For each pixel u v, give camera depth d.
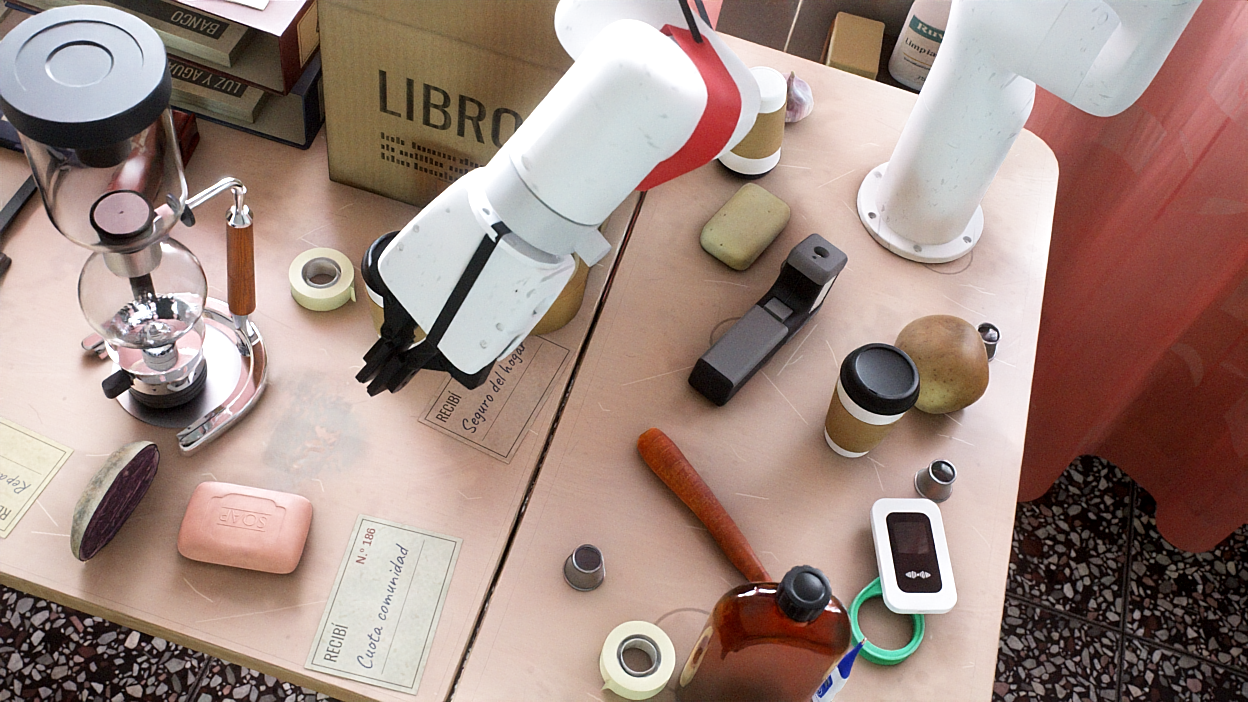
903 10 1.632
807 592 0.813
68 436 1.036
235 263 1.031
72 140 0.767
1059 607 1.917
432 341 0.843
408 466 1.062
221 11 1.110
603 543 1.048
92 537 0.958
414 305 0.841
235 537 0.980
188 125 1.191
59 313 1.097
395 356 0.869
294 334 1.117
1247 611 1.956
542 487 1.068
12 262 1.119
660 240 1.230
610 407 1.120
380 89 1.099
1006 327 1.231
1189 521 1.906
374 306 1.063
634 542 1.052
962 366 1.111
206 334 1.103
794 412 1.144
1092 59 1.019
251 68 1.176
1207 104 1.385
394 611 0.991
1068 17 1.021
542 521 1.051
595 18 0.792
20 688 1.653
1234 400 1.783
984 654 1.041
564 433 1.100
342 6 1.035
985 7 1.045
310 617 0.981
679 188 1.270
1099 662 1.877
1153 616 1.930
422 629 0.986
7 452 1.020
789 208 1.238
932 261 1.257
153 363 1.030
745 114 0.807
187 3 1.110
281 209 1.190
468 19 1.002
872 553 1.077
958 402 1.119
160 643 1.708
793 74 1.284
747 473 1.103
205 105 1.235
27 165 1.178
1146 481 2.001
